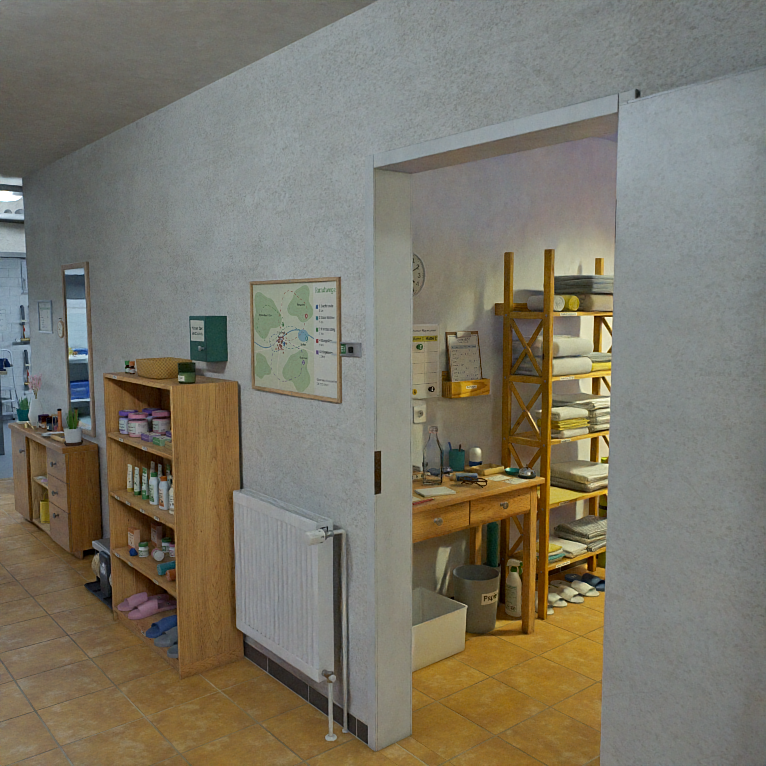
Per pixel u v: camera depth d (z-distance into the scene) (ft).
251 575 10.238
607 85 5.903
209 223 11.201
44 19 8.432
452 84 7.187
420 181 11.718
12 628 12.231
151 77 10.575
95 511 15.618
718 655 5.187
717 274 5.023
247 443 10.755
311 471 9.522
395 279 8.440
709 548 5.193
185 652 10.539
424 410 12.100
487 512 11.114
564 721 9.448
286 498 10.033
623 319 5.652
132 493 12.152
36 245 18.153
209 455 10.536
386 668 8.811
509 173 12.970
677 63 5.450
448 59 7.206
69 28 8.707
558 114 6.230
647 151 5.398
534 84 6.445
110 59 9.801
